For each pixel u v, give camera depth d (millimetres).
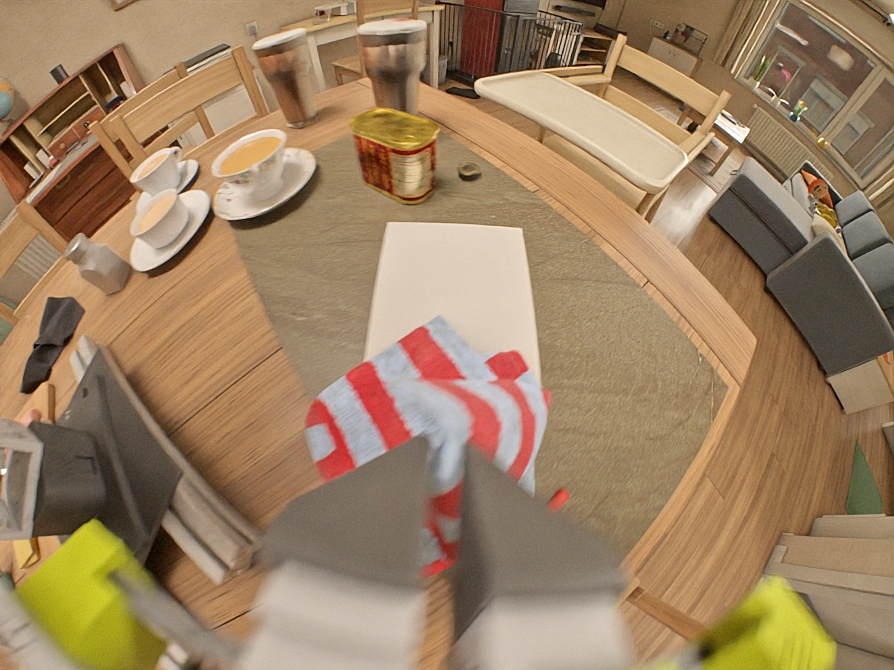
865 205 850
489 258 284
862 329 672
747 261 1368
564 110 424
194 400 215
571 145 704
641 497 192
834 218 1065
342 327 249
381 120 264
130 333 238
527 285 272
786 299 1111
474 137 391
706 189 1677
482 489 62
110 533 108
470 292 267
